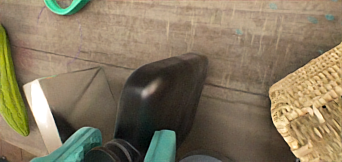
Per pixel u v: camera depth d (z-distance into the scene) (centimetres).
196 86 18.3
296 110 11.1
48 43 30.8
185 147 24.8
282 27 18.6
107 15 25.8
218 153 22.2
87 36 27.6
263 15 19.1
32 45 32.3
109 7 25.4
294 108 11.9
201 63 18.1
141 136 11.1
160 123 12.3
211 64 21.8
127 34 25.1
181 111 16.1
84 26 27.5
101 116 24.7
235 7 19.9
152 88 10.7
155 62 12.8
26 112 34.9
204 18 21.2
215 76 21.9
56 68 31.1
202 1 21.0
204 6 21.0
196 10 21.4
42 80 19.7
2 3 33.2
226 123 22.4
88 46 27.9
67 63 30.0
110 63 27.0
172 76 12.3
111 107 26.6
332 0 16.9
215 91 22.2
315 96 11.5
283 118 11.4
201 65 18.1
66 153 9.6
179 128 17.2
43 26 30.5
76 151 10.0
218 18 20.7
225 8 20.2
